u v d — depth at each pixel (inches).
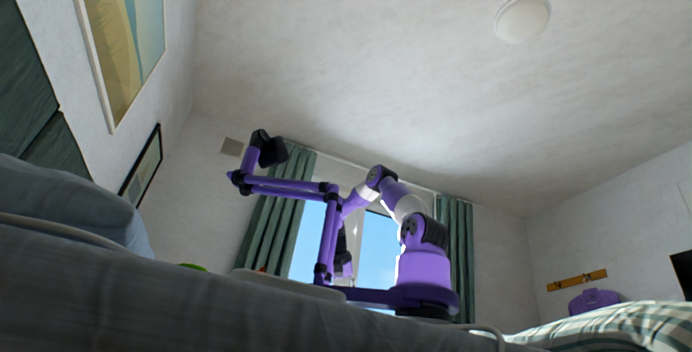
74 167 49.20
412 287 22.55
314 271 23.94
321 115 118.22
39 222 9.97
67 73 45.98
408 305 22.28
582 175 127.12
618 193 122.52
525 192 140.40
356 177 135.41
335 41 93.76
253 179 30.34
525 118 107.85
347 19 88.06
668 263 102.36
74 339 8.46
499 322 128.25
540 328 22.15
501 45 88.62
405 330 11.89
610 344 17.31
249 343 9.78
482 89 100.76
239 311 10.16
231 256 104.93
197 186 111.12
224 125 124.97
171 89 92.76
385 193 30.78
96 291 9.09
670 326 14.97
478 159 126.99
